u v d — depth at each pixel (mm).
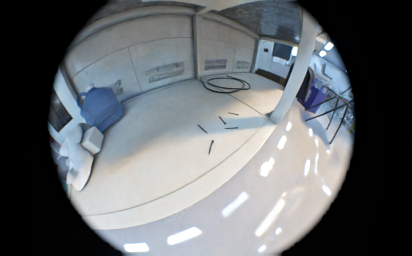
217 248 94
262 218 156
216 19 442
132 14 164
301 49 107
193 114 396
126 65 411
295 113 630
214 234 142
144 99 542
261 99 517
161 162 231
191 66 728
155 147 269
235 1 120
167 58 565
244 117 376
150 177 194
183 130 326
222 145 276
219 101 478
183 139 296
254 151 247
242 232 133
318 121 525
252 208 198
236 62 976
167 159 240
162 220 173
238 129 325
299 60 136
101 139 255
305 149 330
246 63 1087
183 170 217
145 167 214
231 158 237
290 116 590
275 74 943
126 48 333
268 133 297
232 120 363
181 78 756
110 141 270
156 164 225
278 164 312
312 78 386
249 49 921
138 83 554
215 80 777
